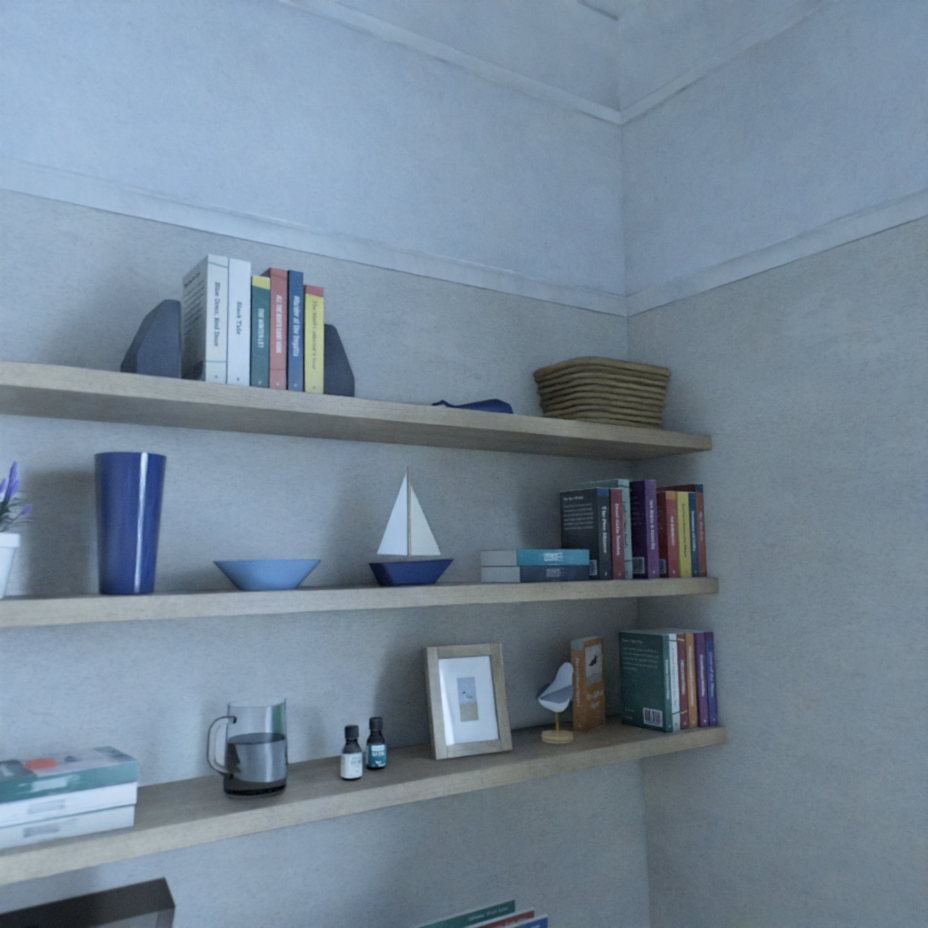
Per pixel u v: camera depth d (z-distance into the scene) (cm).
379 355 168.3
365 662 159.9
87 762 116.7
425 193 178.5
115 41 146.0
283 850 147.8
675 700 173.7
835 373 161.8
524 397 187.7
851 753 155.4
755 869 170.6
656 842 191.7
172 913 137.0
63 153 139.5
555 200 198.8
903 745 147.8
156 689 138.9
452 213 181.8
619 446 176.4
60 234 137.9
